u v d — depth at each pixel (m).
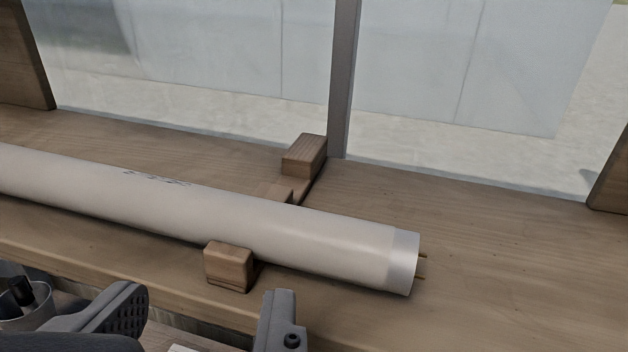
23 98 0.384
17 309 0.559
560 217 0.258
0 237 0.211
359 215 0.248
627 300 0.193
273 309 0.112
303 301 0.182
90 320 0.099
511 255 0.219
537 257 0.219
